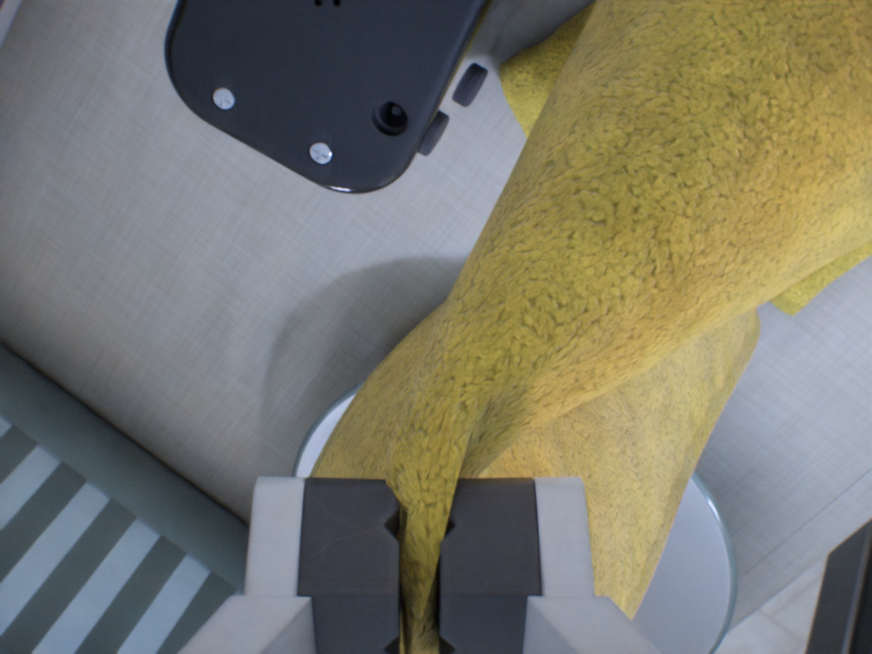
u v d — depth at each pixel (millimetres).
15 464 421
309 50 318
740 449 384
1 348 448
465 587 147
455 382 159
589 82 190
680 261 175
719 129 180
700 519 371
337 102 322
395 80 315
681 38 188
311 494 155
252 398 430
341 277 398
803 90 188
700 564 381
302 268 401
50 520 415
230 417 436
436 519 152
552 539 151
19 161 415
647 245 173
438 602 164
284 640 143
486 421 166
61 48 391
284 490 156
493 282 167
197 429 443
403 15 307
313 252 397
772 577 401
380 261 392
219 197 399
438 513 152
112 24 382
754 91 184
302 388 422
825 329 359
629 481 247
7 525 406
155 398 443
